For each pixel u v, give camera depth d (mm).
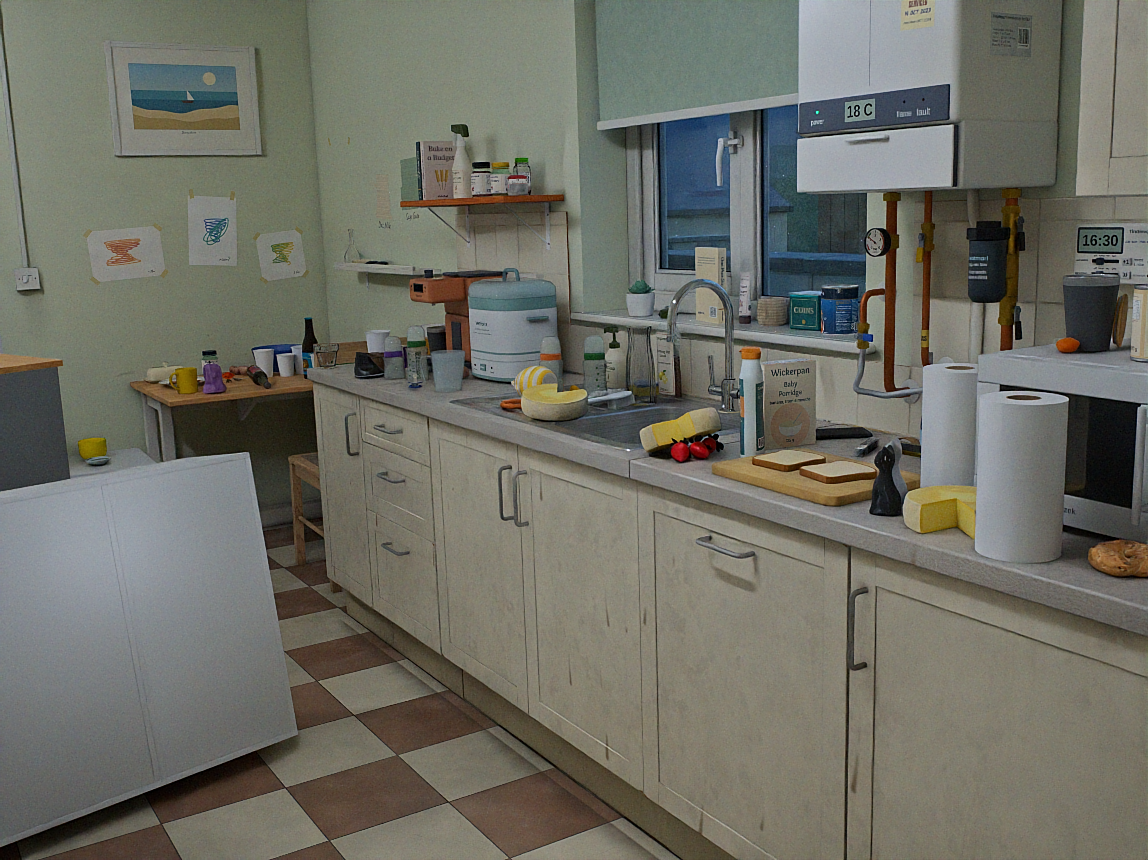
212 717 2931
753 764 2188
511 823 2722
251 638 3016
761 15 2825
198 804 2856
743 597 2150
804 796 2074
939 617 1756
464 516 3122
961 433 1914
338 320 5326
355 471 3763
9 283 4696
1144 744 1490
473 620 3157
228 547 2988
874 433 2563
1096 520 1710
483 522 3030
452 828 2708
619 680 2560
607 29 3368
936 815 1811
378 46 4583
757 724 2162
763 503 2037
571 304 3616
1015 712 1658
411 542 3437
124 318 4952
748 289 3048
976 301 2130
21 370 3488
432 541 3308
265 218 5213
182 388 4564
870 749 1913
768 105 2834
